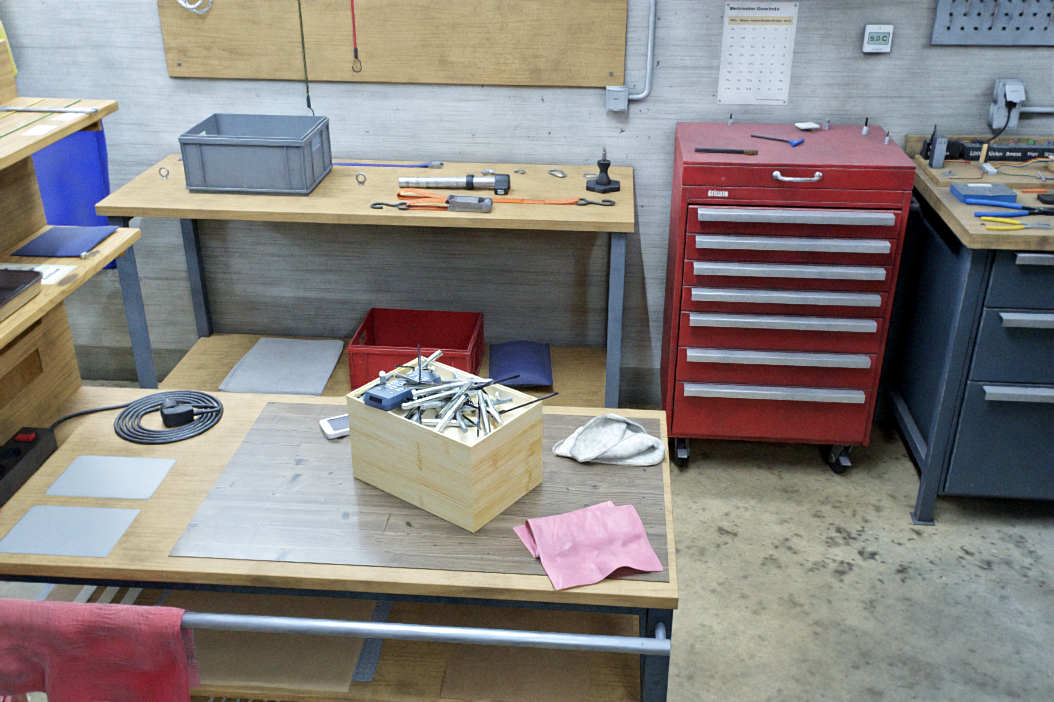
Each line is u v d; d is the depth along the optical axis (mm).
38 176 3304
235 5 3131
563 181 3117
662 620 1440
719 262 2877
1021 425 2809
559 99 3187
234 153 2931
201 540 1518
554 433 1795
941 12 2978
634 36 3087
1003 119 3052
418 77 3179
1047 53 3017
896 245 2833
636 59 3116
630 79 3143
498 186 2983
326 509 1588
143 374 3142
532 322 3527
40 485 1652
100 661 1480
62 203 3341
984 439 2837
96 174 3287
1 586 2733
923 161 3067
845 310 2909
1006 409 2792
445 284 3492
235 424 1824
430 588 1437
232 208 2872
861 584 2745
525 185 3079
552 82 3152
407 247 3444
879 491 3139
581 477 1670
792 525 2979
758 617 2625
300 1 3110
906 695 2391
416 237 3425
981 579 2768
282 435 1787
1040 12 2958
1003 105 3040
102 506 1599
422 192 2950
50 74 3287
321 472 1681
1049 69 3036
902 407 3239
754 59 3088
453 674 1605
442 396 1579
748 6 3024
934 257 3055
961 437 2840
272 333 3629
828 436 3090
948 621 2618
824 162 2762
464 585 1430
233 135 3183
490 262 3443
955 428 2849
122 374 3754
